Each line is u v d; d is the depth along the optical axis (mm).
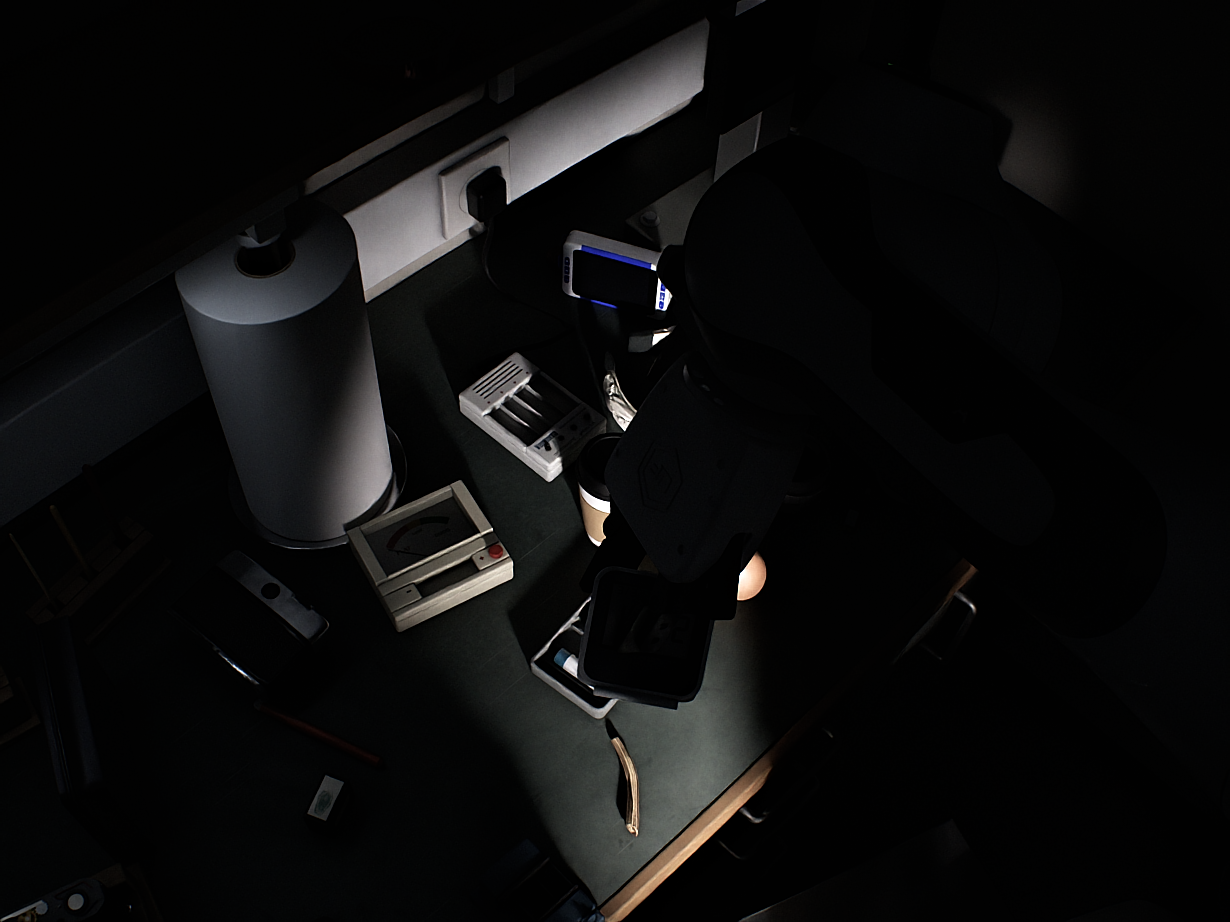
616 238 1331
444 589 1030
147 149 737
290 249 898
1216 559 356
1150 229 1306
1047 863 1800
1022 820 1842
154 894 891
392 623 1044
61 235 689
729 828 1164
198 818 930
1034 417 387
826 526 1120
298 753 969
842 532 1117
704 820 950
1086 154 1315
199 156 733
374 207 1108
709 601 683
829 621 1062
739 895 1288
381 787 955
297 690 1002
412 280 1282
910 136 556
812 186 469
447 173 1140
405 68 767
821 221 461
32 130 747
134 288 720
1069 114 1301
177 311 1012
